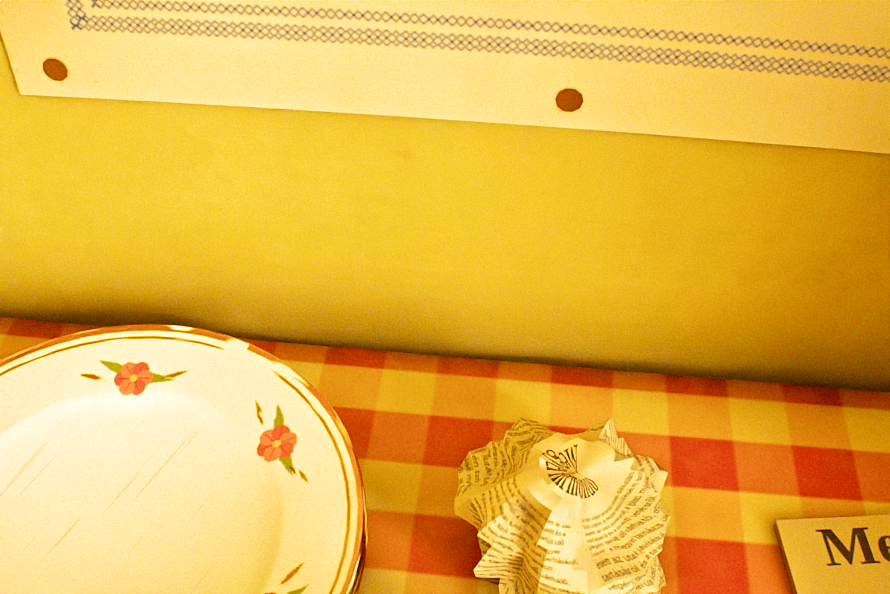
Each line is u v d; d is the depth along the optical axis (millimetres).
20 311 462
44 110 377
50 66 357
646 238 393
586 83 342
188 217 409
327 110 360
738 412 418
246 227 410
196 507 360
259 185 393
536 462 326
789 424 413
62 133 384
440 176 382
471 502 333
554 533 312
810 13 315
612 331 431
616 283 411
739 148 359
